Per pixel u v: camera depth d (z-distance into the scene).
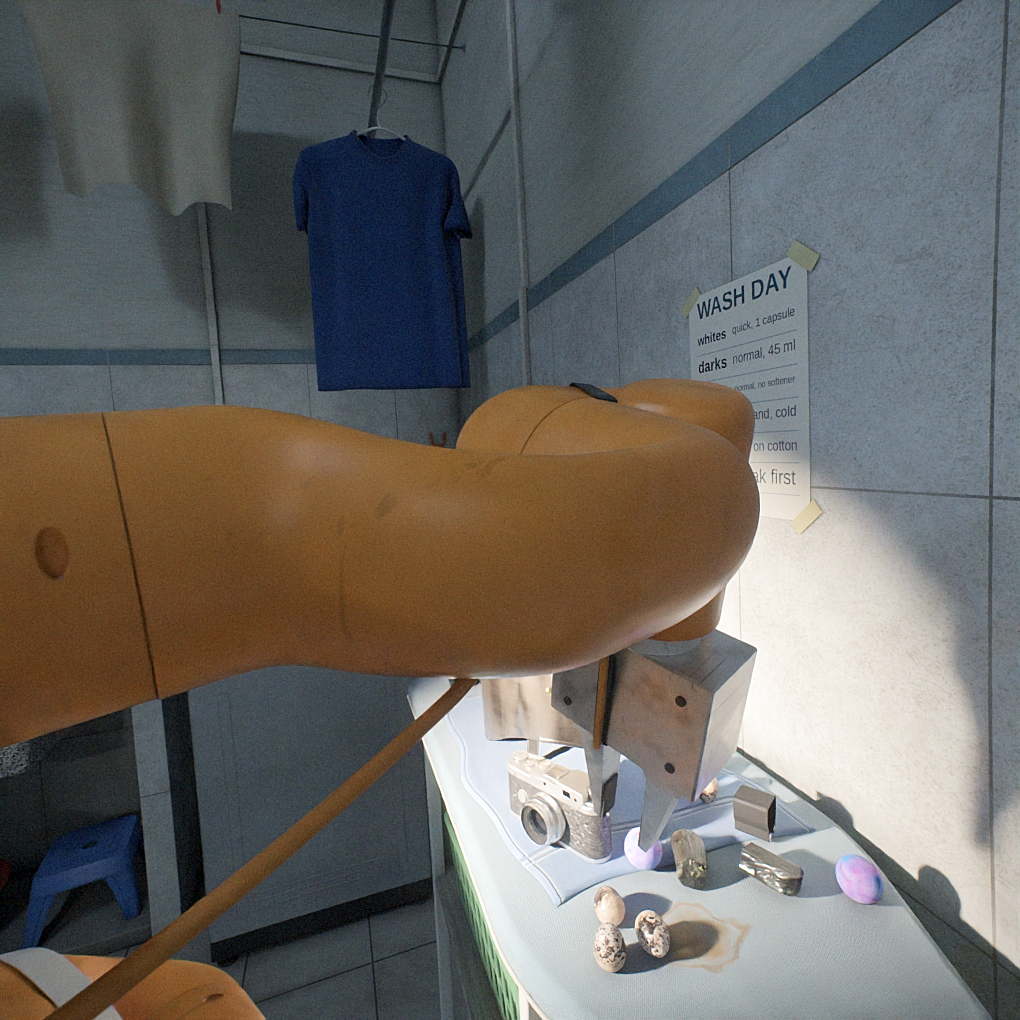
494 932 0.527
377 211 1.586
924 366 0.509
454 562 0.151
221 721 1.398
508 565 0.153
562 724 0.729
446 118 2.069
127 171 1.493
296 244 1.992
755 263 0.690
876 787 0.589
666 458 0.177
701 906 0.513
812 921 0.494
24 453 0.132
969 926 0.515
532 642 0.165
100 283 1.823
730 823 0.616
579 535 0.158
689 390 0.281
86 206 1.801
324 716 1.474
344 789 0.149
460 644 0.160
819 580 0.636
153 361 1.872
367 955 1.448
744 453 0.280
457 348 1.679
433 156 1.627
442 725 0.880
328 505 0.151
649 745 0.337
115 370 1.841
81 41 1.487
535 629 0.162
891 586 0.555
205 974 0.339
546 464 0.158
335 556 0.152
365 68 2.016
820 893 0.523
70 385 1.807
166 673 0.146
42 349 1.780
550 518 0.155
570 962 0.467
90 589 0.128
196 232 1.896
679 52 0.808
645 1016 0.422
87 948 1.502
